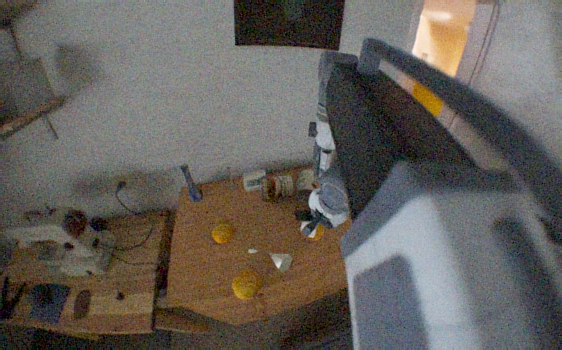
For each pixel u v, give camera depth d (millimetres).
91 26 254
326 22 466
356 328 74
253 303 545
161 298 756
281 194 615
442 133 93
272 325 899
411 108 114
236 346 778
